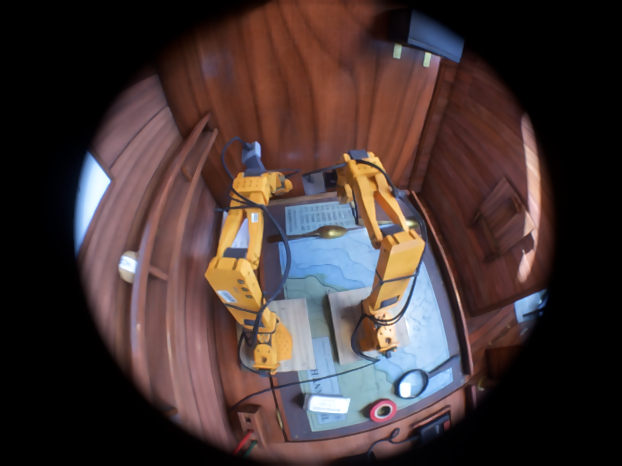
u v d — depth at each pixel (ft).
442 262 1.445
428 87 0.984
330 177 1.058
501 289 2.502
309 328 1.225
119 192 0.498
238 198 0.822
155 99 0.643
